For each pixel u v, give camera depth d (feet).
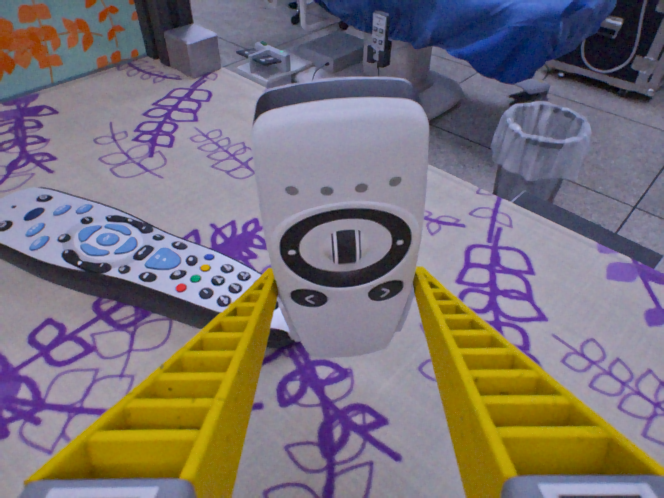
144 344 0.903
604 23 7.892
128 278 0.899
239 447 0.413
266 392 0.839
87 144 1.374
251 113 1.521
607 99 8.245
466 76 8.758
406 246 0.528
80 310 0.956
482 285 1.029
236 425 0.403
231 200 1.212
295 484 0.732
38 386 0.838
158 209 1.180
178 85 1.643
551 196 5.973
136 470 0.335
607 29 7.911
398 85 0.413
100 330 0.923
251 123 1.478
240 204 1.201
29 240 0.963
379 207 0.466
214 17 10.524
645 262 4.411
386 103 0.400
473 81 8.621
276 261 0.541
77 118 1.473
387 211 0.473
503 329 0.948
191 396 0.403
